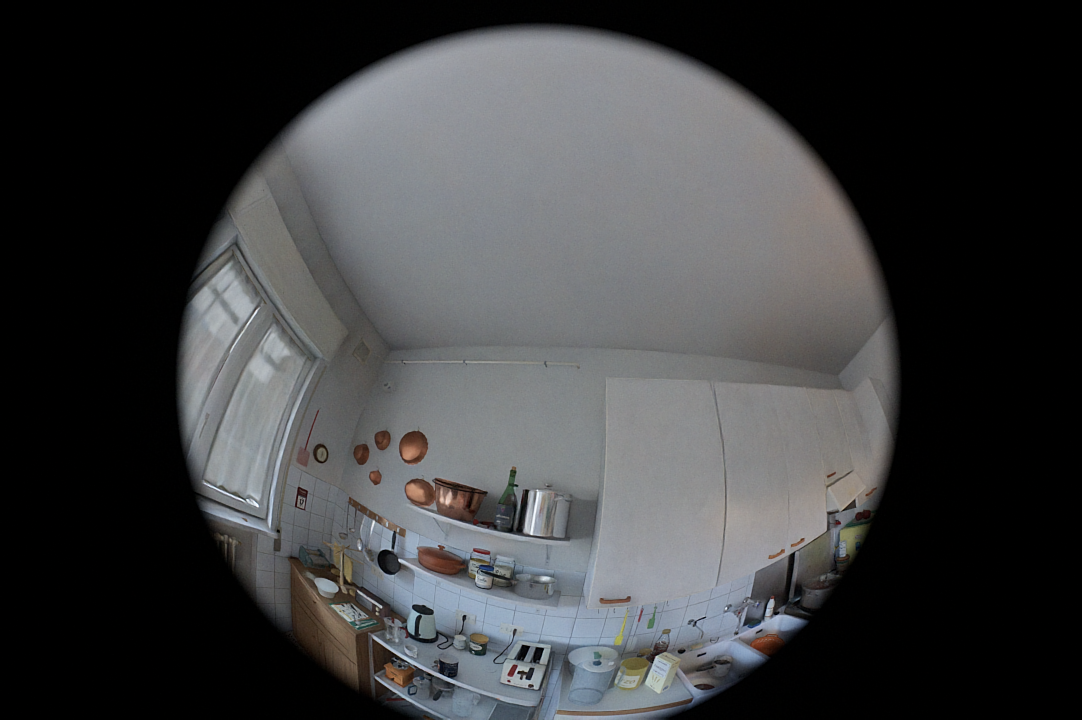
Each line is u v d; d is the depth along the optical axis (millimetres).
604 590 545
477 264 1137
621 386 1003
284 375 818
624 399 967
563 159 607
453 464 1244
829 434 509
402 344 1817
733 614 368
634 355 1491
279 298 623
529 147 566
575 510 1030
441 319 1524
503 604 747
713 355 1382
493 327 1540
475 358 1663
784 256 556
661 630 492
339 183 530
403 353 1841
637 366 1440
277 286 577
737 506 590
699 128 269
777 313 875
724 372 1304
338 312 1221
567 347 1601
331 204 634
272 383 721
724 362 1347
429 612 591
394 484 1193
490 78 223
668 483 738
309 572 451
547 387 1447
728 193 482
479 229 953
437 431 1376
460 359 1681
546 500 854
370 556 851
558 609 709
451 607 723
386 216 829
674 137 367
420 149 518
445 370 1645
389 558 869
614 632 560
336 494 1129
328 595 379
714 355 1379
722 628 334
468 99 314
